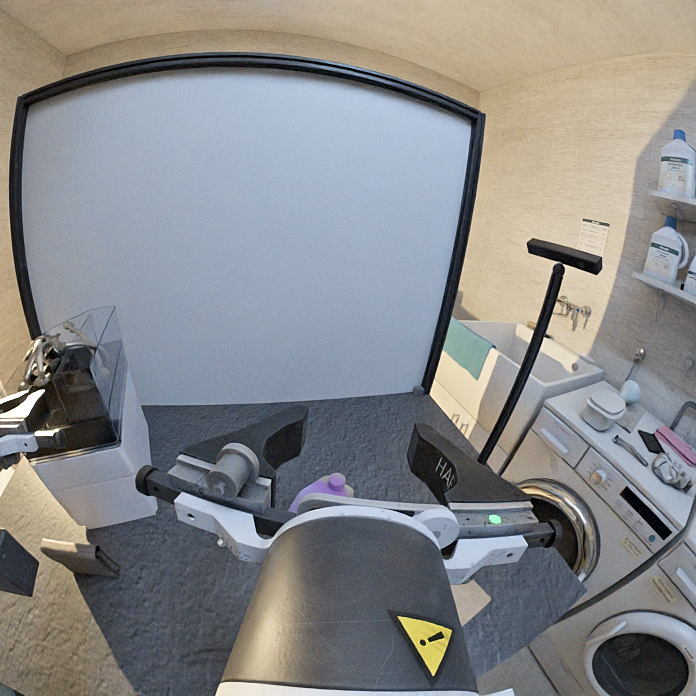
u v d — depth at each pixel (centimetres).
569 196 104.3
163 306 61.3
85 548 23.4
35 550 21.8
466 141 63.2
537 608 30.3
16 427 9.5
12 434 9.2
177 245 56.3
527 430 86.8
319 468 63.2
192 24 72.0
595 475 53.5
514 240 146.2
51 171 34.4
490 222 163.3
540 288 132.2
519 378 54.5
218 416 73.8
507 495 9.8
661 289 58.7
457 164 66.0
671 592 20.0
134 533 36.6
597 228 93.0
